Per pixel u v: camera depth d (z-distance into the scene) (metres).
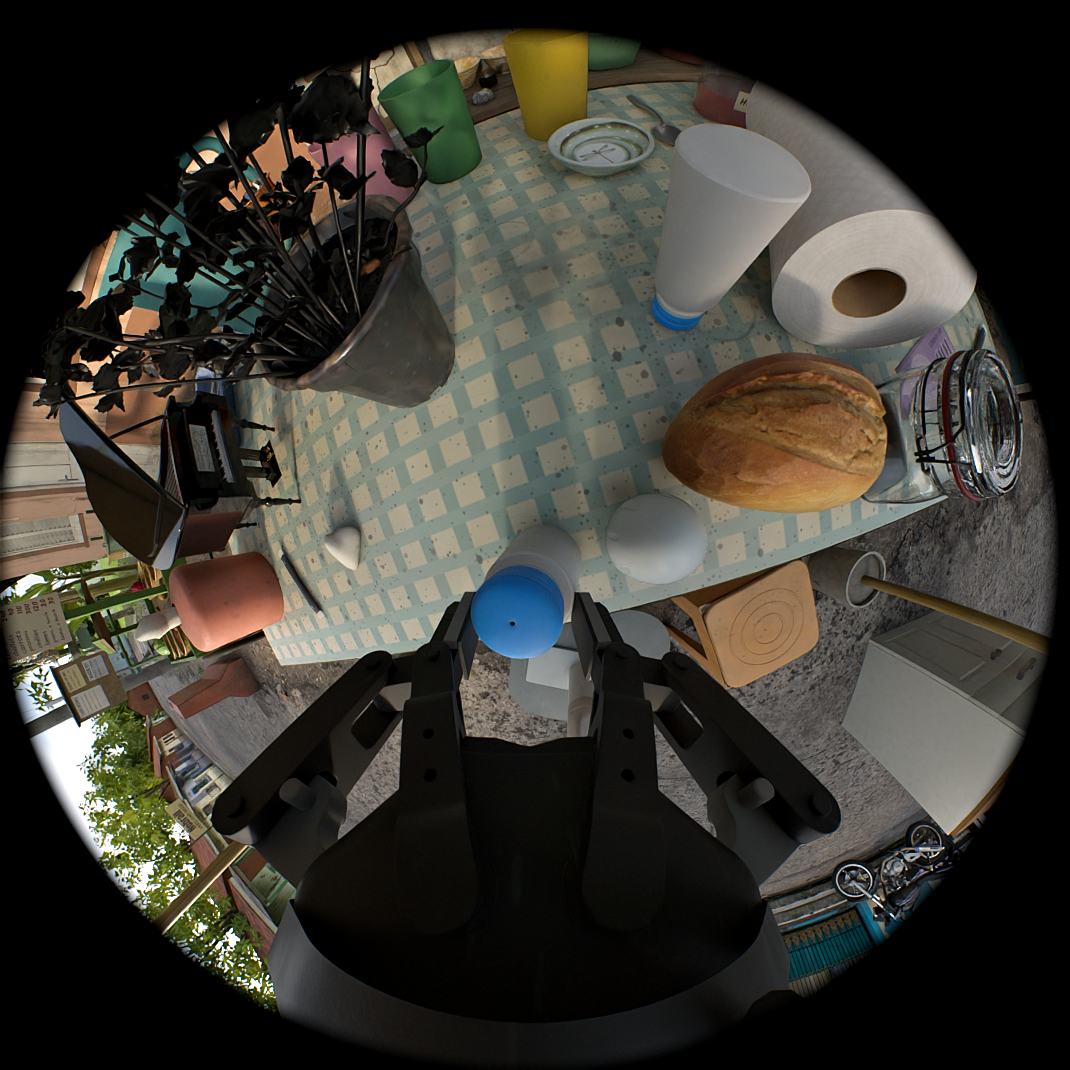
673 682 0.062
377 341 0.096
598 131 0.078
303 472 0.223
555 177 0.111
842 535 0.137
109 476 0.071
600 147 0.088
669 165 0.088
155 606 0.908
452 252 0.146
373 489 0.209
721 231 0.053
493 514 0.192
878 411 0.063
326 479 0.218
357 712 0.053
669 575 0.115
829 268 0.055
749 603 0.423
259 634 1.099
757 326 0.120
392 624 0.239
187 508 0.119
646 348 0.143
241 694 1.633
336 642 0.268
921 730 0.361
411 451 0.194
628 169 0.092
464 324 0.161
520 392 0.167
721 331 0.128
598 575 0.186
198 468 0.130
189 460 0.123
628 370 0.149
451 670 0.066
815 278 0.065
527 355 0.160
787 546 0.151
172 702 1.174
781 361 0.076
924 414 0.056
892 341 0.065
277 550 0.259
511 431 0.175
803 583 0.390
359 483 0.211
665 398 0.149
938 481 0.060
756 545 0.157
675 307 0.109
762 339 0.121
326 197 0.428
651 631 0.610
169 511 0.109
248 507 0.171
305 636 0.283
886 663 0.591
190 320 0.059
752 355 0.127
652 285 0.129
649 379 0.148
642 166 0.094
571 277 0.138
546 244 0.133
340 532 0.208
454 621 0.089
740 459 0.098
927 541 0.536
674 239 0.070
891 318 0.054
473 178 0.120
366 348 0.095
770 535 0.153
